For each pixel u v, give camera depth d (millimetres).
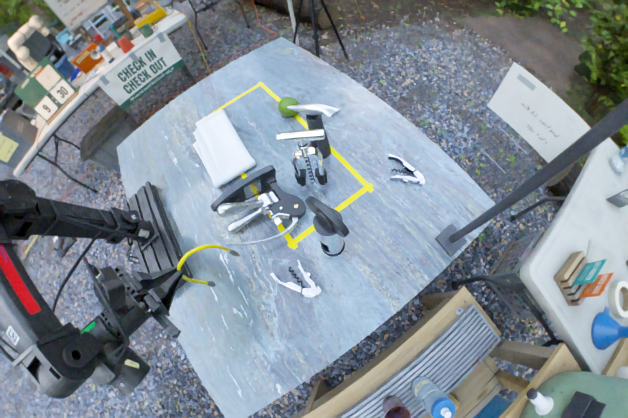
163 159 656
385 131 610
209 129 586
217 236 558
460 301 750
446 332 697
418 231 523
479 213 523
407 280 494
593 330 383
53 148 2012
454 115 1496
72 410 1046
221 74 762
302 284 510
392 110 632
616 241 444
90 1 1340
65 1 1124
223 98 711
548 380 384
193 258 547
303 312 492
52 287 1376
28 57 651
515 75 746
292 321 489
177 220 583
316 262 521
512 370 990
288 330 484
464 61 1696
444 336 694
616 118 103
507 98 863
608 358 358
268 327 488
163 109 741
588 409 230
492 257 1186
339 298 495
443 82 1604
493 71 1647
